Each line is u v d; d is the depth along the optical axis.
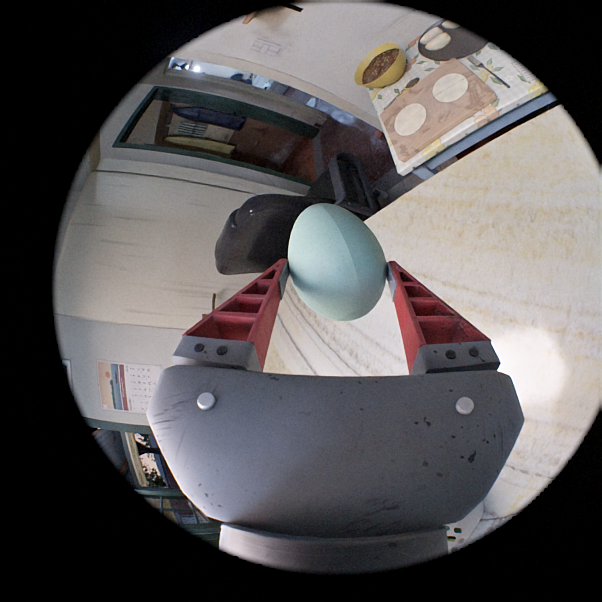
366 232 0.147
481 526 0.272
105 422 0.797
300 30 0.582
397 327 0.550
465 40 0.435
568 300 0.270
